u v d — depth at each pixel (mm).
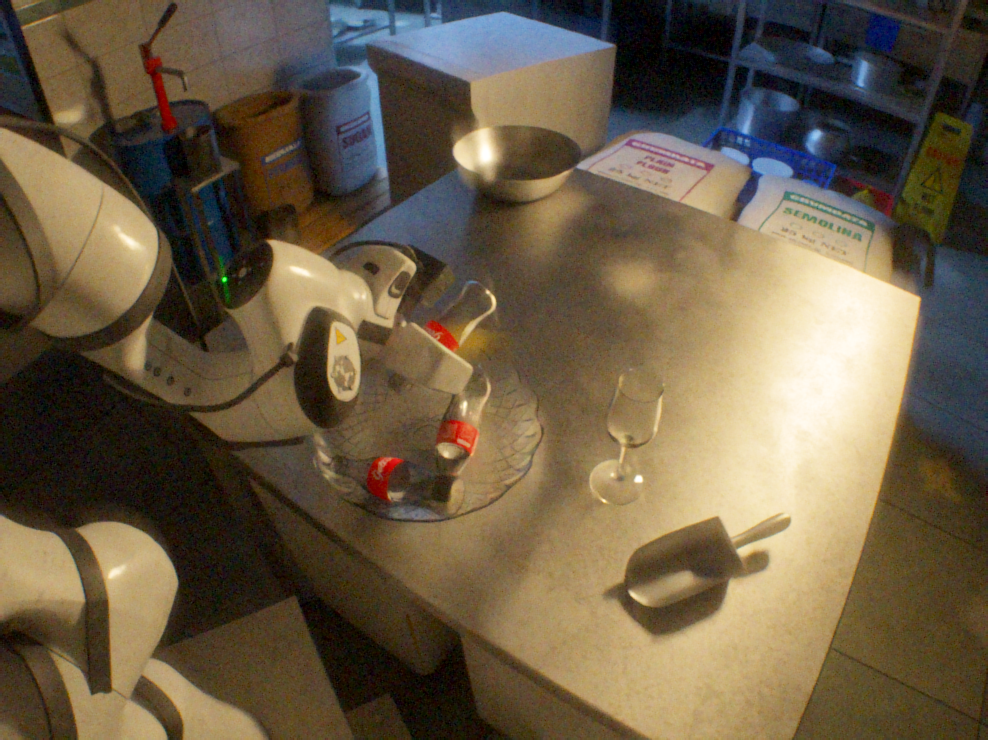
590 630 641
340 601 1308
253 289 516
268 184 2417
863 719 1258
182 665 713
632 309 1017
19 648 337
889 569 1546
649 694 588
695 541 699
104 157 453
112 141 1841
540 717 950
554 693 619
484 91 1759
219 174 1889
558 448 817
